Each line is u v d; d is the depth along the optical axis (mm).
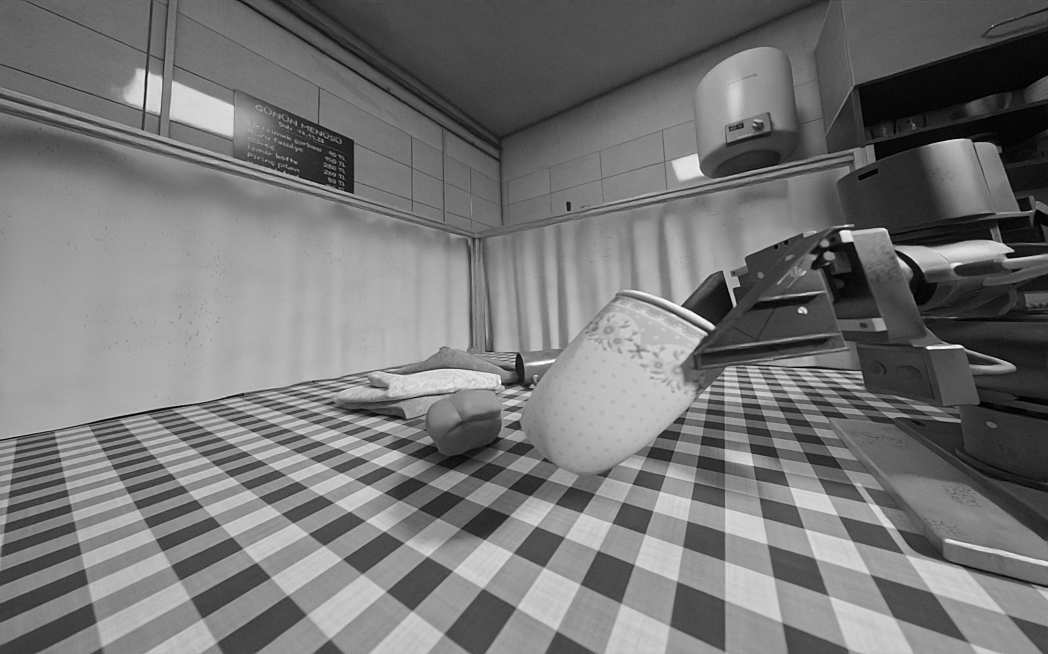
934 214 157
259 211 577
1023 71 917
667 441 288
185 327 483
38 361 373
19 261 368
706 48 1499
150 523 193
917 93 1000
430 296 887
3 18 686
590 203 1803
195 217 501
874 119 1135
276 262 588
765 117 1010
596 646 114
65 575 155
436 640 118
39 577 154
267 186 589
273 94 1097
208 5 972
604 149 1775
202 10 959
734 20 1357
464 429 255
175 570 156
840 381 486
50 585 149
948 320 216
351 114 1327
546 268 921
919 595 130
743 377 535
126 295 438
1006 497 170
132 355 440
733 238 681
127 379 434
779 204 646
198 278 497
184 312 484
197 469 262
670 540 165
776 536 165
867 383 186
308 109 1188
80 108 760
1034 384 163
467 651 114
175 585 147
